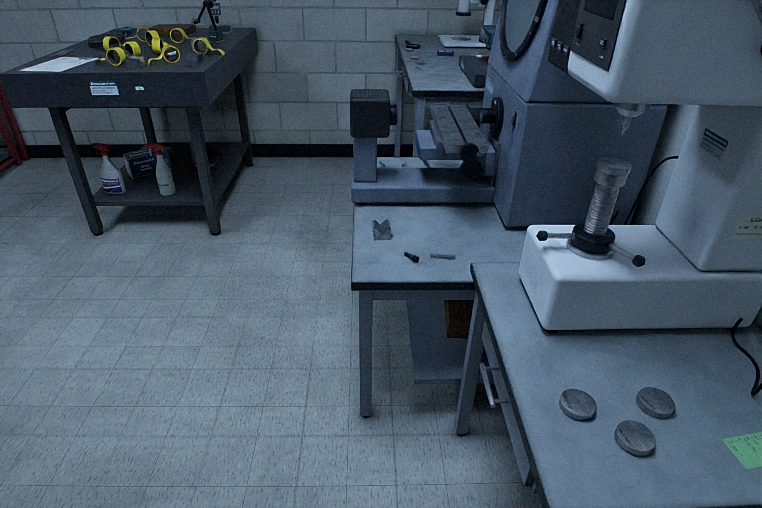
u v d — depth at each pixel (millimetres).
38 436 1598
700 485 767
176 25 2959
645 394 905
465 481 1496
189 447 1580
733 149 883
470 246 1509
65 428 1627
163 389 1780
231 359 1912
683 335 1064
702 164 968
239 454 1562
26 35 3125
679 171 1042
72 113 3420
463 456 1569
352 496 1451
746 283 989
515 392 926
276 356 1930
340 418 1687
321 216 2884
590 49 831
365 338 1478
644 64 749
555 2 1217
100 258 2485
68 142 2372
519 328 1078
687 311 1027
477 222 1635
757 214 910
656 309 1022
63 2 3027
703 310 1027
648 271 989
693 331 1075
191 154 3182
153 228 2744
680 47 735
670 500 746
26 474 1482
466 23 3165
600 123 1391
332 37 3193
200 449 1574
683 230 1030
